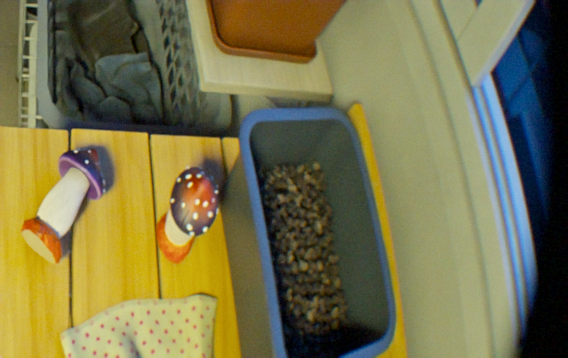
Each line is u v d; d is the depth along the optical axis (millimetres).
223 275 478
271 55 591
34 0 1542
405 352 360
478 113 323
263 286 374
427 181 382
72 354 430
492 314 259
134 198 514
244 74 593
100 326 451
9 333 449
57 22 1146
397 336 369
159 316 457
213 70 593
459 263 314
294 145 475
